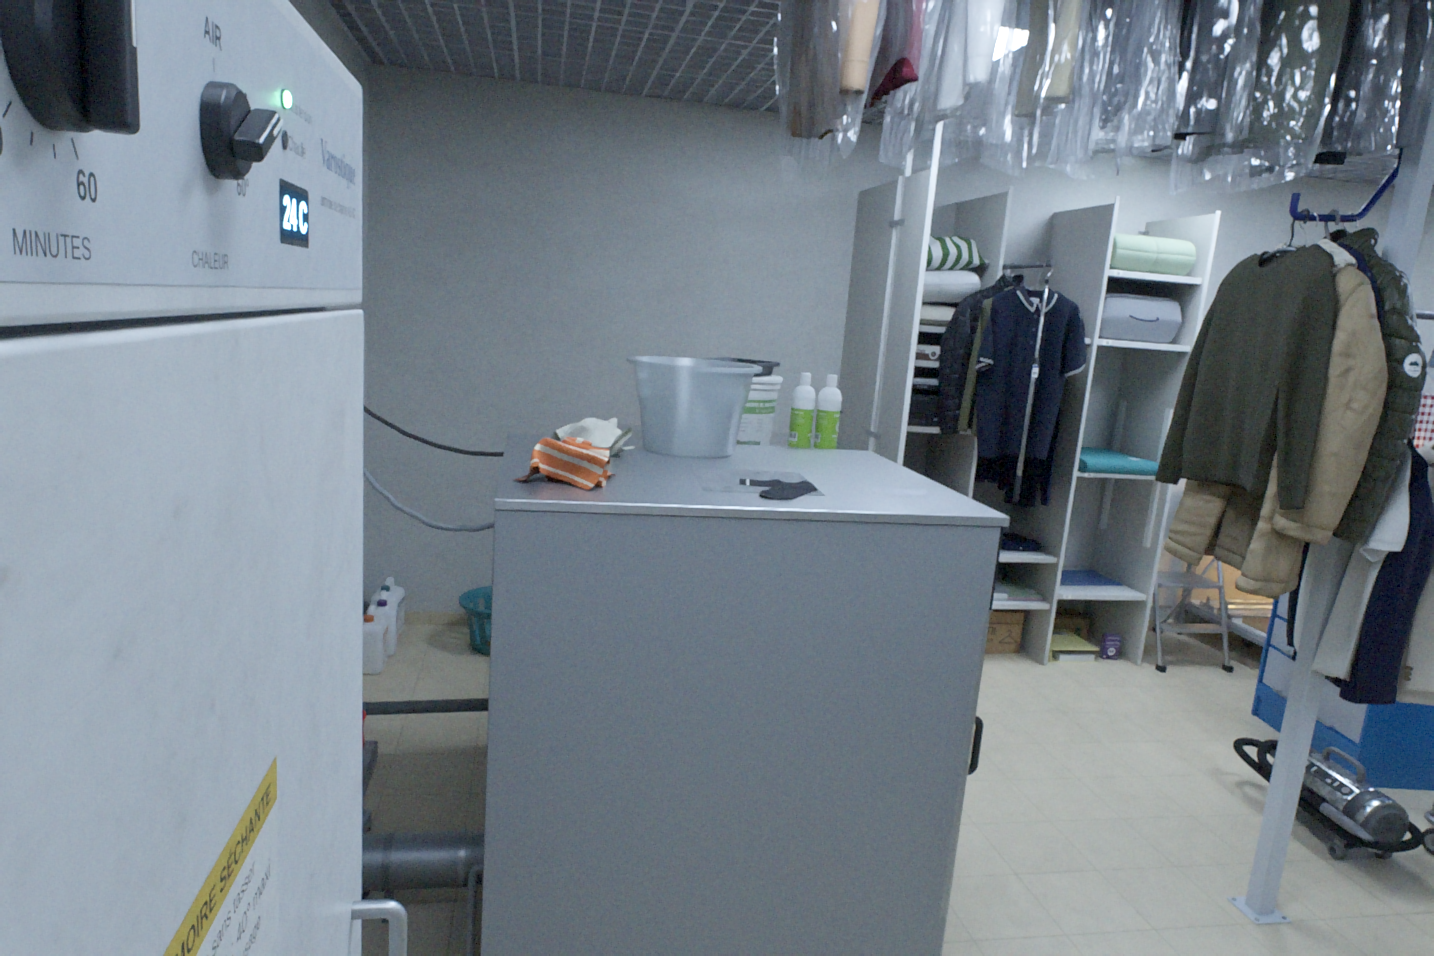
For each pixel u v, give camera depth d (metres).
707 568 1.930
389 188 4.413
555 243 4.603
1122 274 4.615
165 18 0.357
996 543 2.042
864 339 4.656
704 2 3.151
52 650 0.287
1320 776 3.405
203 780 0.429
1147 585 5.024
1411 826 3.221
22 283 0.266
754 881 2.105
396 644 4.475
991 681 4.691
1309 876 3.165
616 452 2.393
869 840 2.139
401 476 4.696
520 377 4.704
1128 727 4.265
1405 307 2.330
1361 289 2.323
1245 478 2.561
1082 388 4.717
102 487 0.316
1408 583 2.499
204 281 0.409
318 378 0.625
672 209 4.673
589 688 1.936
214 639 0.436
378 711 3.366
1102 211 4.608
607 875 2.033
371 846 2.529
